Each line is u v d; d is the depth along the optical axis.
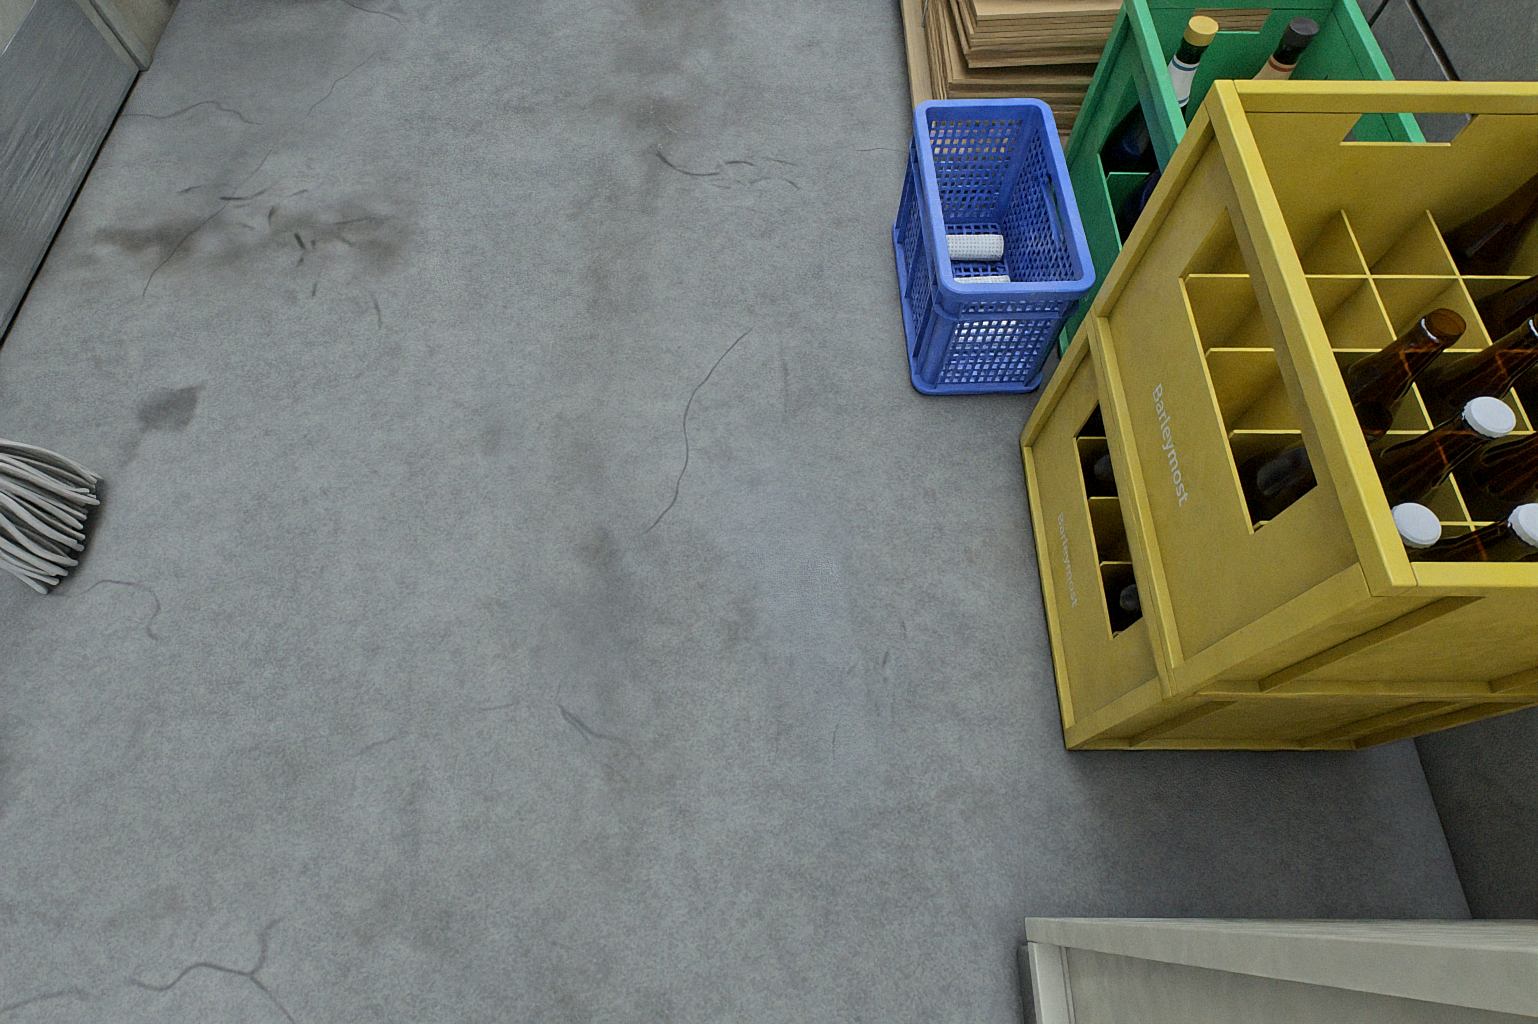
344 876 0.955
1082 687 0.988
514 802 0.990
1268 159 0.733
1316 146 0.720
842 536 1.144
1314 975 0.398
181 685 1.053
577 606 1.099
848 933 0.929
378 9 1.655
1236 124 0.655
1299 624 0.568
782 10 1.652
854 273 1.351
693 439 1.213
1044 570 1.100
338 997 0.901
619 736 1.025
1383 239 0.820
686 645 1.076
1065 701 1.023
